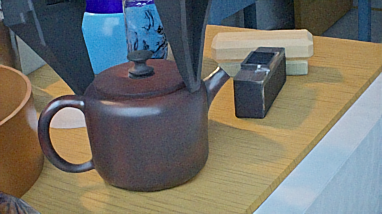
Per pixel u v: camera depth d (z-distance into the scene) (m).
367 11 2.750
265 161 0.472
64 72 0.462
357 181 0.494
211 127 0.529
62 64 0.459
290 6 3.589
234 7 1.786
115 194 0.447
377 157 0.531
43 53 0.459
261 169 0.462
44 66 0.694
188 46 0.426
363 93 0.565
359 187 0.500
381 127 0.529
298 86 0.590
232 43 0.608
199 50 0.428
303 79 0.604
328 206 0.446
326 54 0.658
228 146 0.497
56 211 0.432
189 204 0.428
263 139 0.503
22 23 0.449
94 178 0.469
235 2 1.787
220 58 0.611
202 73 0.637
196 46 0.429
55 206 0.438
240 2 1.810
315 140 0.497
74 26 0.479
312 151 0.479
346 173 0.469
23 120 0.452
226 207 0.421
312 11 3.427
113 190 0.452
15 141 0.442
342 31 3.636
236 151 0.489
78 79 0.468
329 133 0.502
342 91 0.572
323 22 3.591
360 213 0.513
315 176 0.447
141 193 0.446
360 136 0.493
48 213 0.431
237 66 0.615
